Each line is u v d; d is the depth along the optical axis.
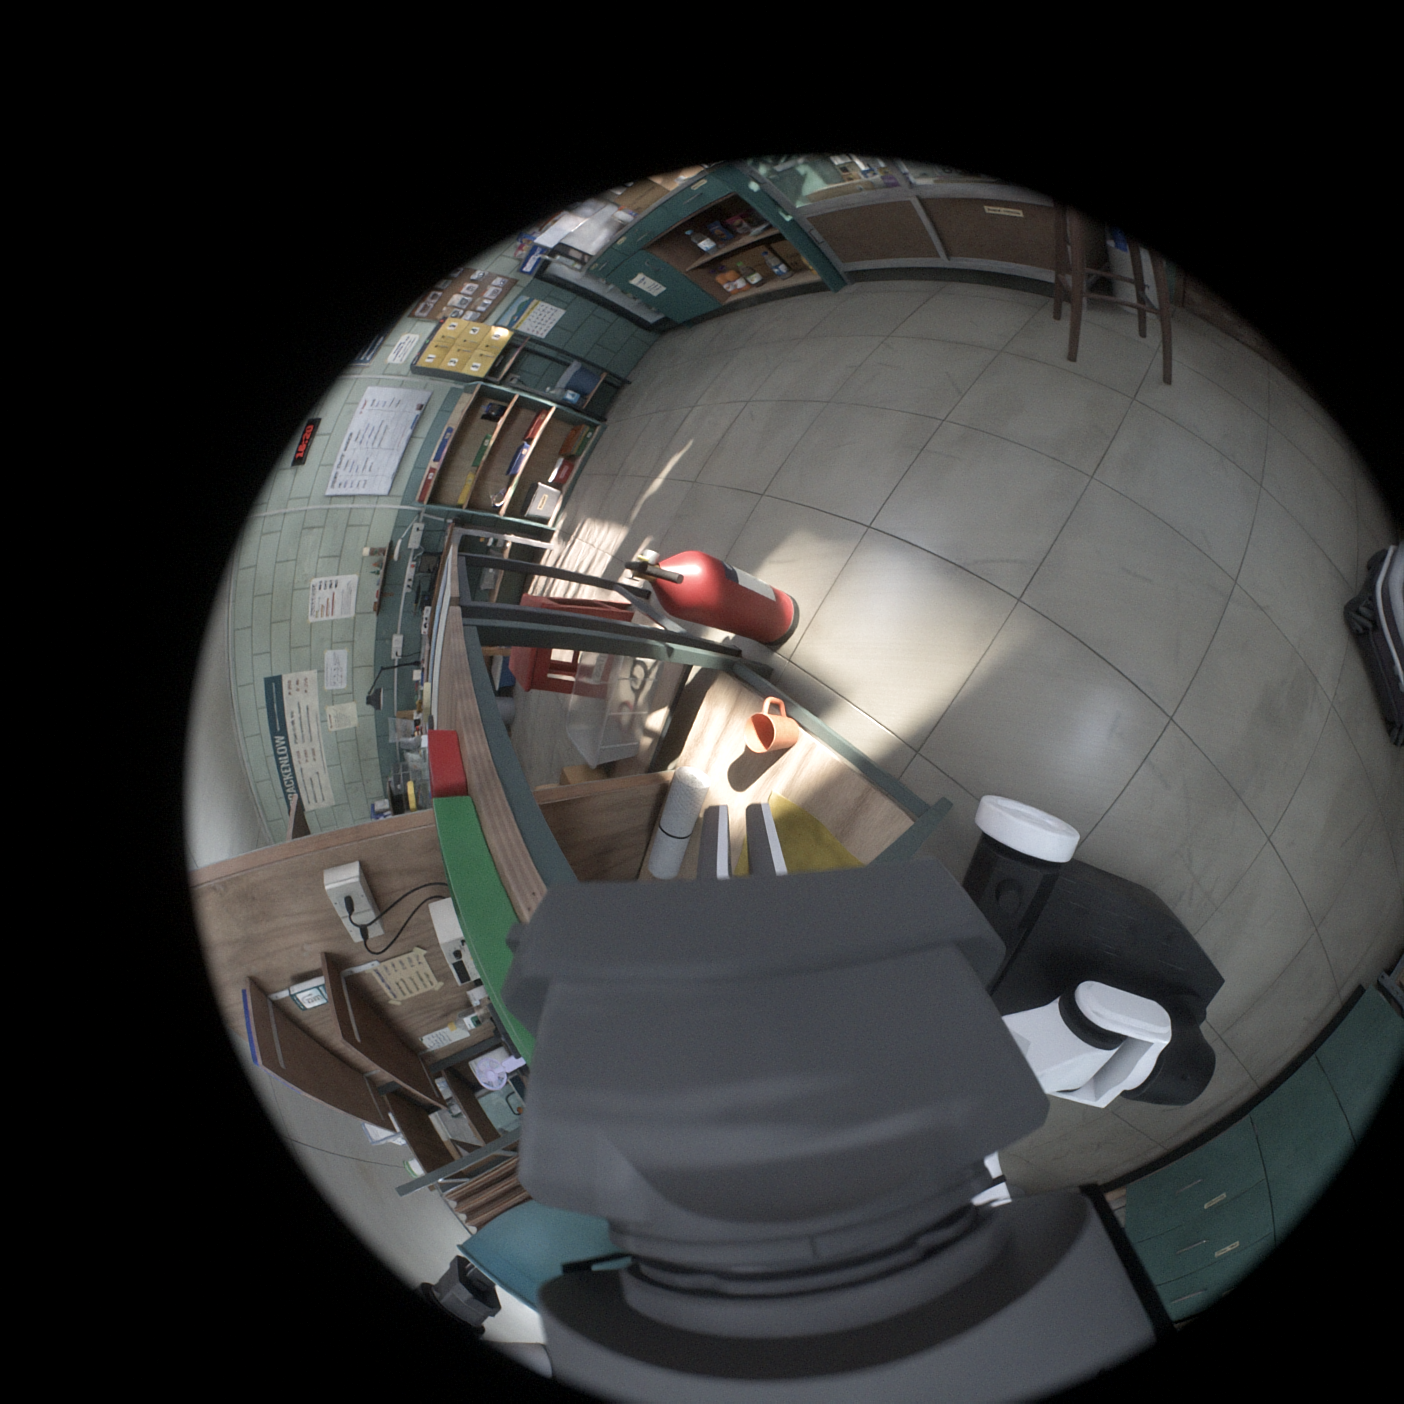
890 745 0.802
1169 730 0.503
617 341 0.829
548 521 1.512
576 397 0.966
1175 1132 0.448
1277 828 0.364
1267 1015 0.336
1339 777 0.225
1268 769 0.372
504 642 0.352
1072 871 0.532
